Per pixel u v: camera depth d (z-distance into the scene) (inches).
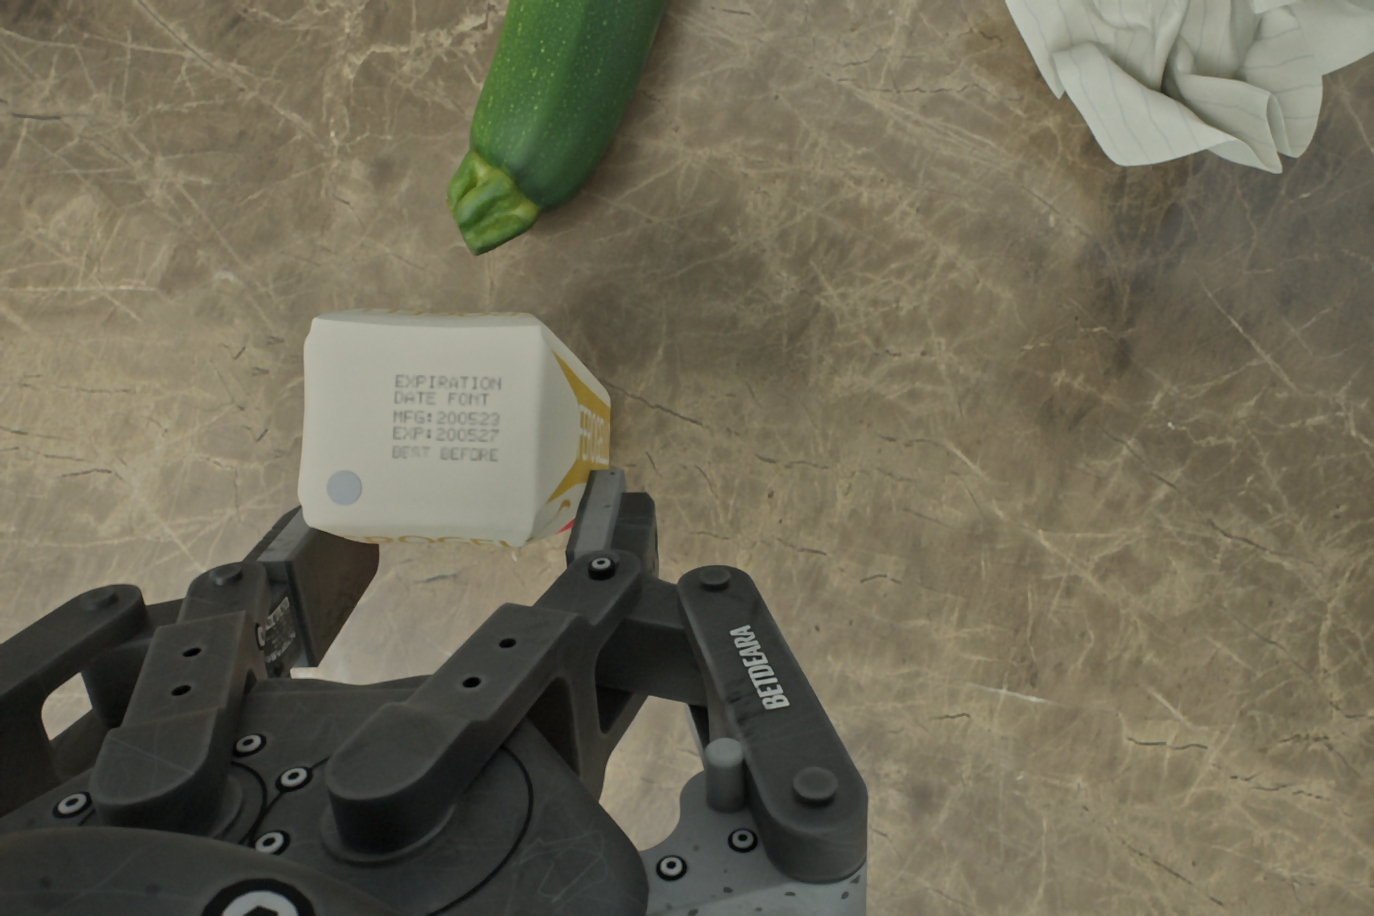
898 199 10.61
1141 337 10.57
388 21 10.65
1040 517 10.50
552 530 7.83
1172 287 10.59
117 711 6.36
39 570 10.41
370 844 4.23
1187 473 10.52
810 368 10.54
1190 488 10.52
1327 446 10.54
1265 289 10.60
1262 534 10.50
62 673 5.81
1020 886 10.35
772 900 4.39
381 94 10.62
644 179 10.60
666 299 10.56
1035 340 10.56
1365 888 10.38
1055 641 10.45
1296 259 10.61
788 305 10.56
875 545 10.47
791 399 10.53
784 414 10.52
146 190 10.57
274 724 5.15
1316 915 10.36
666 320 10.55
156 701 4.99
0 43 10.62
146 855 2.99
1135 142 9.69
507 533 6.44
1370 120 10.67
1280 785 10.41
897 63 10.66
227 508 10.45
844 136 10.63
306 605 6.97
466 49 10.64
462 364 6.38
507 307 10.54
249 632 5.76
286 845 4.36
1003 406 10.54
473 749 4.62
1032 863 10.36
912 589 10.46
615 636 6.29
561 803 4.53
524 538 6.59
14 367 10.49
